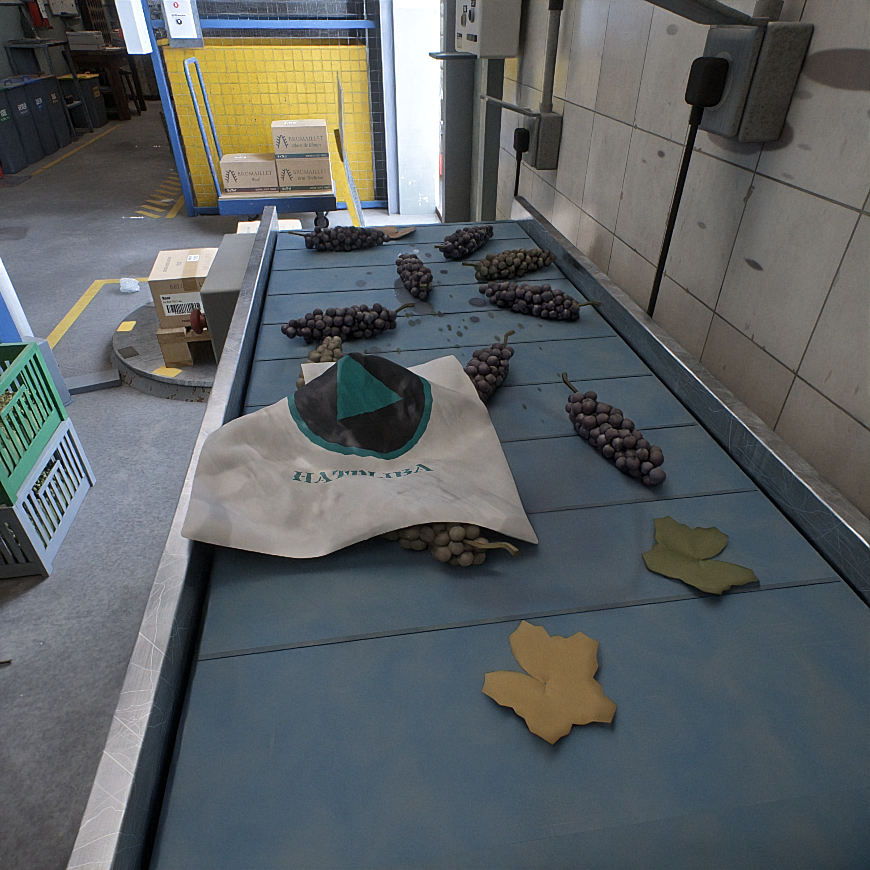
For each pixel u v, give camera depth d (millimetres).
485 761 328
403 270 876
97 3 8544
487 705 354
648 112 831
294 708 353
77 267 3489
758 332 645
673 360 637
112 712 1288
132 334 2604
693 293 759
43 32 7042
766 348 635
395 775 322
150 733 310
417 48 3823
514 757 330
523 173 1409
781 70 555
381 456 507
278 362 699
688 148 625
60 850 1081
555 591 423
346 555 451
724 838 300
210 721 347
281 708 353
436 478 472
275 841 297
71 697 1316
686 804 311
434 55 1300
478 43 1286
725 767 326
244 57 3868
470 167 1951
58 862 1066
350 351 721
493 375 619
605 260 1006
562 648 379
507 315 806
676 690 362
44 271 3434
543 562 445
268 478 473
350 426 506
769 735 340
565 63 1106
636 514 488
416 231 1110
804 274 574
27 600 1532
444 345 734
